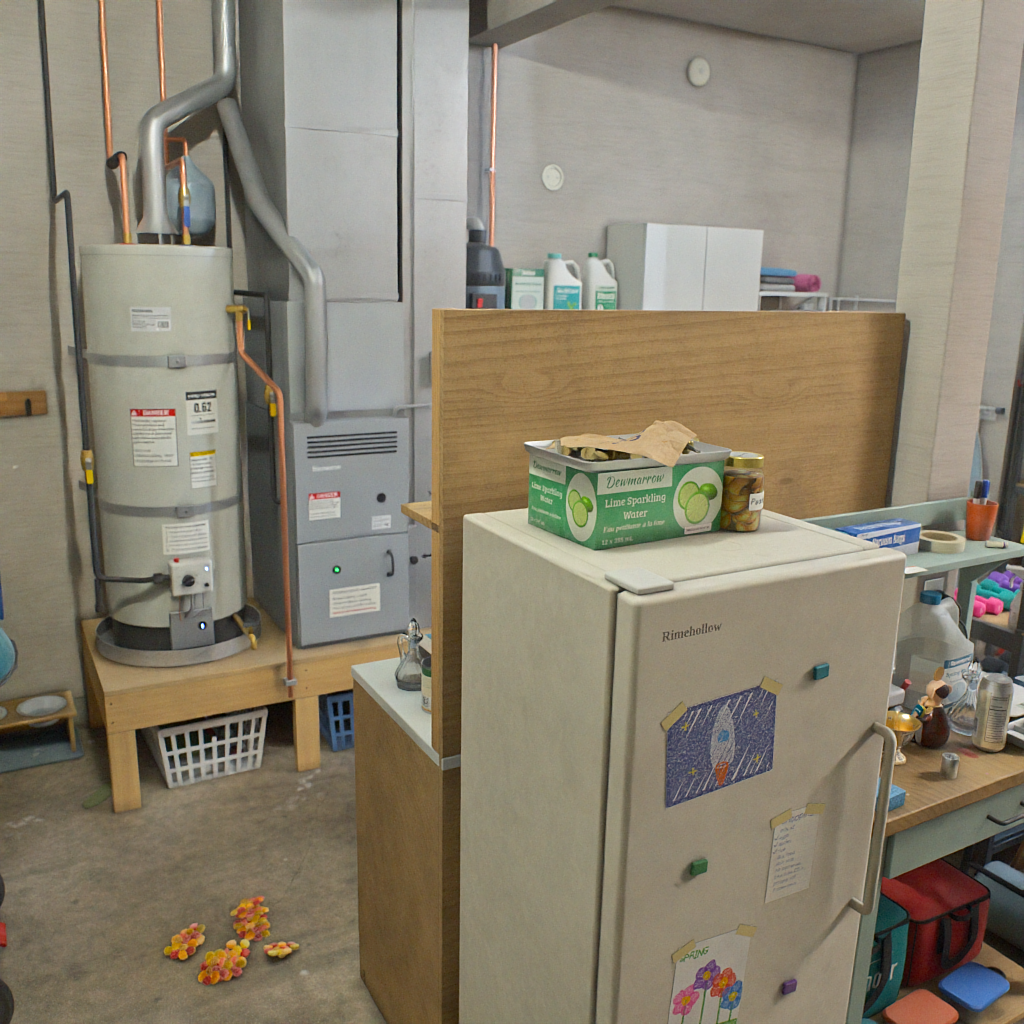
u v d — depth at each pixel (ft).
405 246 11.557
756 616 4.650
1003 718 6.465
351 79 10.864
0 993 7.444
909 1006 7.044
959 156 7.112
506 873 5.681
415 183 11.396
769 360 6.986
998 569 15.909
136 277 10.375
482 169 14.199
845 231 17.887
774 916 5.232
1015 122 14.758
